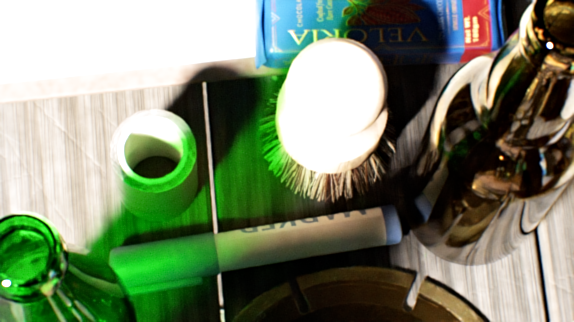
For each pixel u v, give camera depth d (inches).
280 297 28.54
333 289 28.59
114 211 29.04
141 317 28.53
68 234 28.90
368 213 28.54
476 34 29.04
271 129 29.28
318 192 29.02
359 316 28.46
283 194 29.22
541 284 29.00
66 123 29.47
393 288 28.63
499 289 28.85
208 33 29.81
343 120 26.36
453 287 28.84
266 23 29.03
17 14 29.81
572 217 29.26
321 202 29.20
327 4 29.05
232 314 28.59
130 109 29.58
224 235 28.40
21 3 29.87
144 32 29.78
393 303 28.55
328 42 26.72
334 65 26.54
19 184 29.13
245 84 29.78
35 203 29.04
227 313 28.62
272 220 29.08
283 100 27.89
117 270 28.05
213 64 29.70
